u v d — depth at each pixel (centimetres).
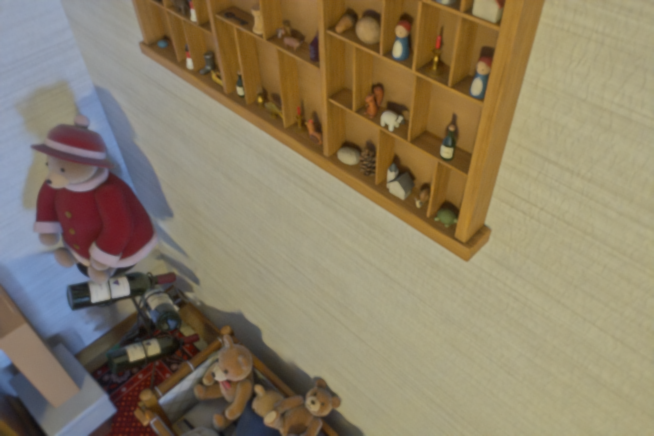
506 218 66.7
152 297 172.7
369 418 141.6
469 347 88.7
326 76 69.1
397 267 90.8
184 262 187.2
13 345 142.7
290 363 164.4
